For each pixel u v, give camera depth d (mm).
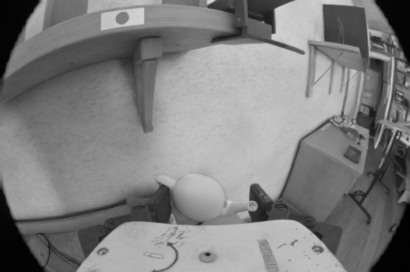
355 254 492
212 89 364
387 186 911
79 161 253
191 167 425
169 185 124
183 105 342
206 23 98
